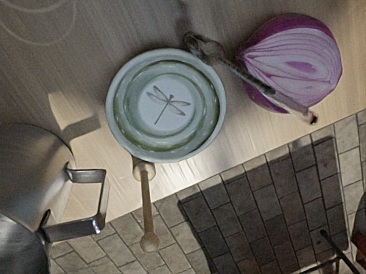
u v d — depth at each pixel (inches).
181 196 48.55
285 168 49.65
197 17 8.59
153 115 9.39
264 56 7.79
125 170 10.53
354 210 57.72
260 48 7.63
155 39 8.67
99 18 8.15
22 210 6.20
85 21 8.13
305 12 9.08
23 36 8.03
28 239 8.75
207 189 48.86
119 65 8.82
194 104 9.45
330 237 60.44
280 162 48.87
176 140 9.84
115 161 10.29
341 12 9.29
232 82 9.71
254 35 7.89
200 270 57.92
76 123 9.41
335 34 9.58
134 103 9.06
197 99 9.37
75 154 9.90
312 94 8.20
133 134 9.38
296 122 10.88
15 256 8.19
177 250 54.22
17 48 8.13
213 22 8.74
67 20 8.04
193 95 9.30
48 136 9.01
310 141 48.11
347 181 53.74
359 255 64.89
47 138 8.89
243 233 55.16
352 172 52.92
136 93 8.93
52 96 8.89
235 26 8.90
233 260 58.38
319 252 61.93
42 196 7.04
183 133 9.81
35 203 6.67
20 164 7.21
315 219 56.92
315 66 7.95
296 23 7.14
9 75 8.41
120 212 11.36
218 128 9.35
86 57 8.56
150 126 9.54
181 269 56.78
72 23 8.09
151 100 9.15
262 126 10.70
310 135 47.58
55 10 7.88
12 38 8.00
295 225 56.74
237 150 10.99
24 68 8.40
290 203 53.76
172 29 8.62
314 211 55.85
